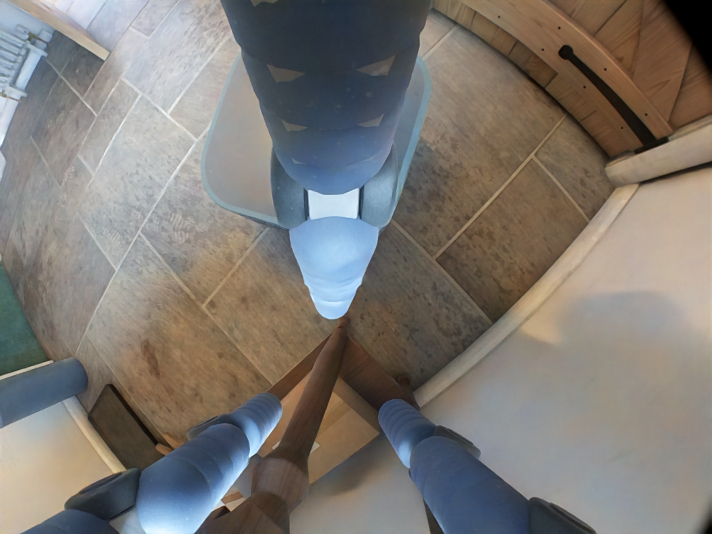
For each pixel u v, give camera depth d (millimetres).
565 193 524
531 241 571
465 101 572
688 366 152
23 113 1175
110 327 1055
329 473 725
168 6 793
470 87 560
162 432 1041
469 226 620
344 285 53
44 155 1111
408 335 701
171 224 890
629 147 367
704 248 181
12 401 802
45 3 742
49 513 771
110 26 895
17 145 1212
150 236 925
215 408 931
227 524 117
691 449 106
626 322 279
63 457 984
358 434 513
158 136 867
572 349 357
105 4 896
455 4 474
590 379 286
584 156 486
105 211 988
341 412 518
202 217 848
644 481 135
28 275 1263
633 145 353
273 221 510
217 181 535
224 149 522
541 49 389
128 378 1060
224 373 897
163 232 905
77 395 1224
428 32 564
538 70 456
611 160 445
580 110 437
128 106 898
